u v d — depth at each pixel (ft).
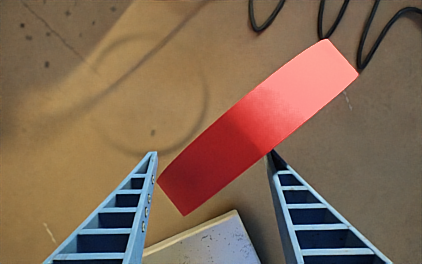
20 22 1.025
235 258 1.022
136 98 1.039
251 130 0.486
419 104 1.031
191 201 0.558
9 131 1.052
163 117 1.043
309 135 1.043
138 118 1.044
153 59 1.029
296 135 1.043
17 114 1.048
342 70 0.544
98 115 1.045
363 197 1.057
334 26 1.004
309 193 0.490
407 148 1.043
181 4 1.015
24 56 1.033
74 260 0.396
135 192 0.499
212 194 0.522
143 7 1.017
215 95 1.036
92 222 0.455
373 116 1.036
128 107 1.042
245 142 0.488
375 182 1.052
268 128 0.483
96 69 1.034
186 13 1.017
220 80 1.032
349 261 0.393
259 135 0.484
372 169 1.049
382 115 1.035
